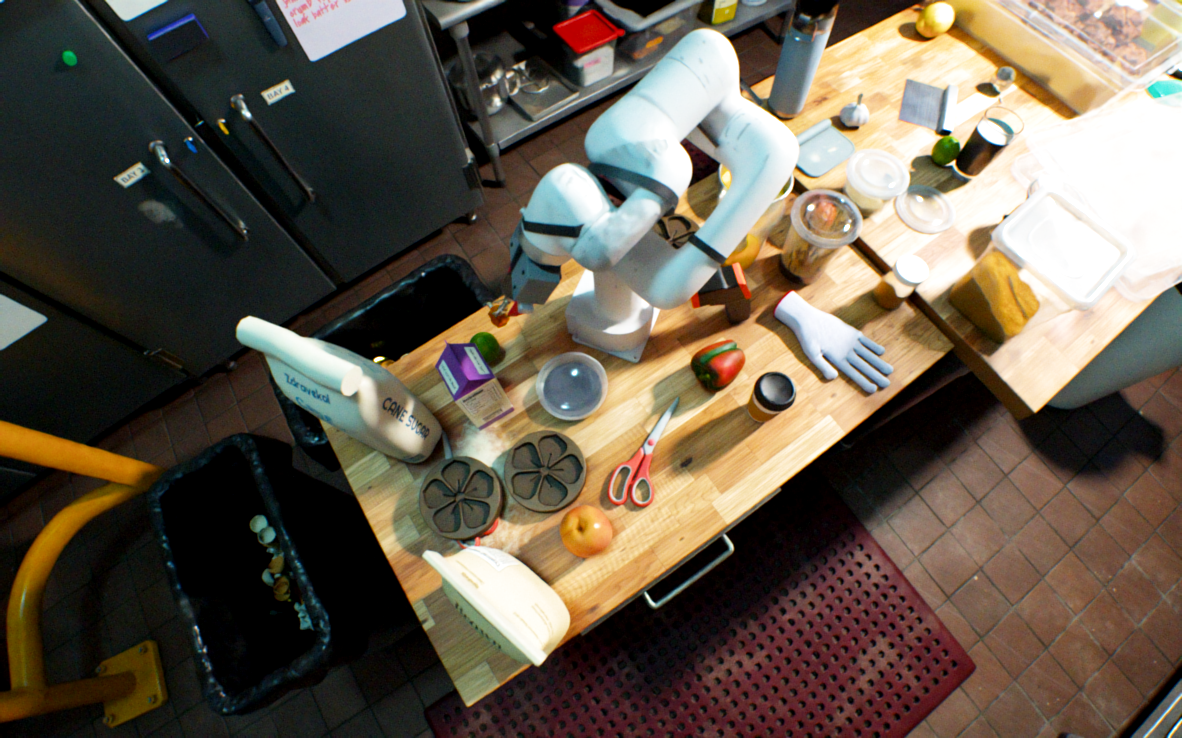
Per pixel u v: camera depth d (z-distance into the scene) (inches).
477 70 78.53
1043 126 40.55
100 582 66.90
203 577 38.57
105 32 35.04
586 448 33.75
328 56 46.64
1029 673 56.22
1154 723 45.40
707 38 19.95
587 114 92.02
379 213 65.98
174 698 61.00
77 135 39.01
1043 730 53.93
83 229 44.94
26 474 63.44
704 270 24.89
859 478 66.16
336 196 59.96
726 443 33.29
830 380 34.34
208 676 33.47
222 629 37.10
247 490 44.42
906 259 32.96
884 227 37.55
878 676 57.62
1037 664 56.48
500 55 85.58
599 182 21.71
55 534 53.94
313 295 70.20
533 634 21.87
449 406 35.36
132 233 48.24
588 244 21.26
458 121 64.39
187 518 40.14
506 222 84.09
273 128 49.03
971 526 62.86
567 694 58.85
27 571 52.27
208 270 57.04
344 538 48.23
